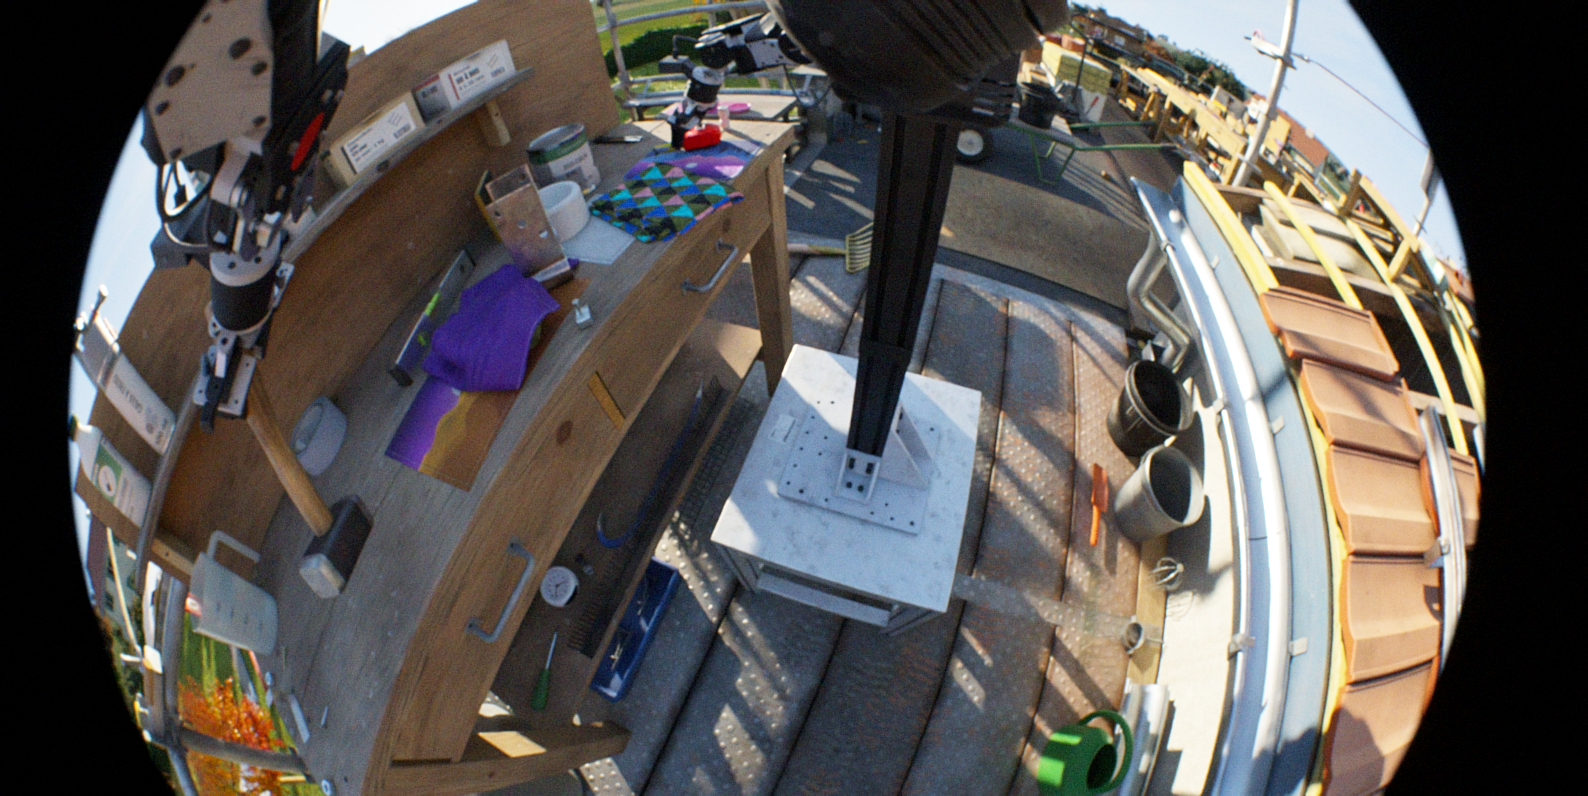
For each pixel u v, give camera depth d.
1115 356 1.451
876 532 0.702
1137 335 1.514
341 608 0.289
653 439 1.100
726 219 0.683
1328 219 0.455
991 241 1.840
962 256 1.792
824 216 1.997
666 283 0.587
